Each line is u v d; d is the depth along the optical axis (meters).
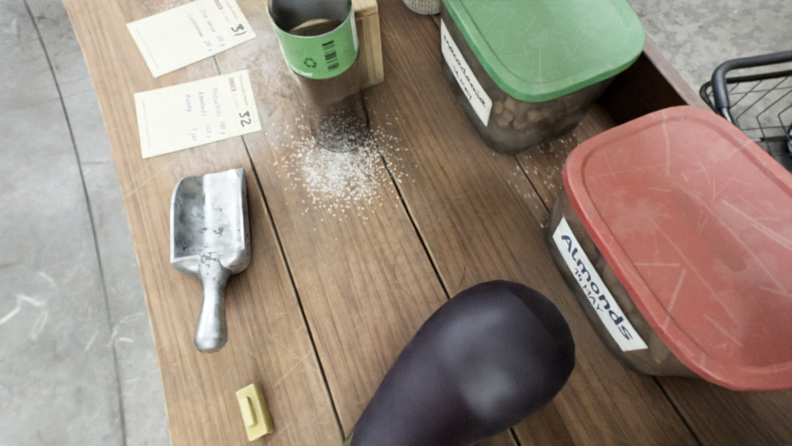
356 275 0.460
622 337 0.383
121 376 1.246
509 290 0.345
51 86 1.618
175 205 0.449
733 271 0.330
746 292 0.324
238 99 0.547
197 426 0.410
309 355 0.431
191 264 0.422
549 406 0.410
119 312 1.312
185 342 0.438
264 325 0.442
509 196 0.492
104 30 0.589
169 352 0.435
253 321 0.444
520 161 0.510
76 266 1.368
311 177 0.506
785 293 0.324
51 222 1.424
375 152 0.516
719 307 0.320
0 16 1.720
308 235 0.478
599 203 0.352
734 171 0.361
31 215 1.434
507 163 0.508
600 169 0.364
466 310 0.344
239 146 0.523
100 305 1.322
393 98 0.546
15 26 1.708
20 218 1.431
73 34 1.705
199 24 0.593
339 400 0.415
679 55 1.633
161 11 0.602
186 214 0.466
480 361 0.322
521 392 0.321
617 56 0.405
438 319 0.357
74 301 1.328
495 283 0.361
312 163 0.513
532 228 0.477
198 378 0.425
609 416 0.407
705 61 1.618
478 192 0.495
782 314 0.319
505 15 0.429
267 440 0.404
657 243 0.339
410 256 0.467
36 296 1.337
